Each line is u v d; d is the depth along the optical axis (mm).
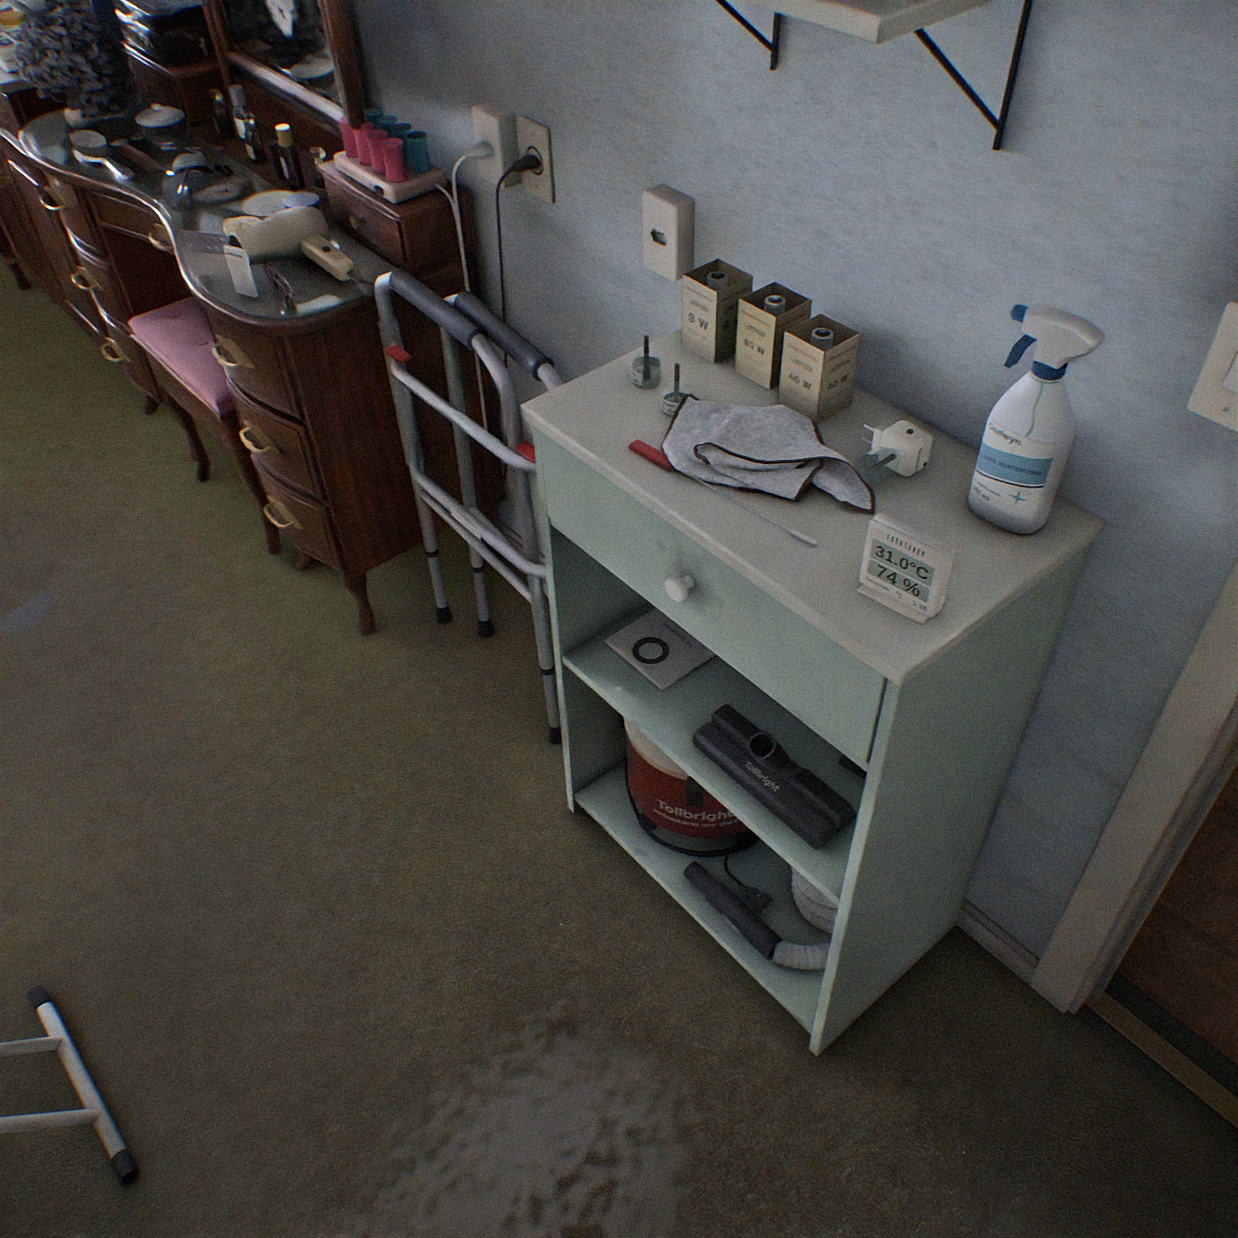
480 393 2093
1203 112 1007
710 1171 1636
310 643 2412
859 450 1372
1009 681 1374
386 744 2210
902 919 1651
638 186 1646
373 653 2387
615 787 2053
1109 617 1354
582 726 1939
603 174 1696
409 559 2599
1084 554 1301
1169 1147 1652
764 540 1257
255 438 2201
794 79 1335
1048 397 1147
